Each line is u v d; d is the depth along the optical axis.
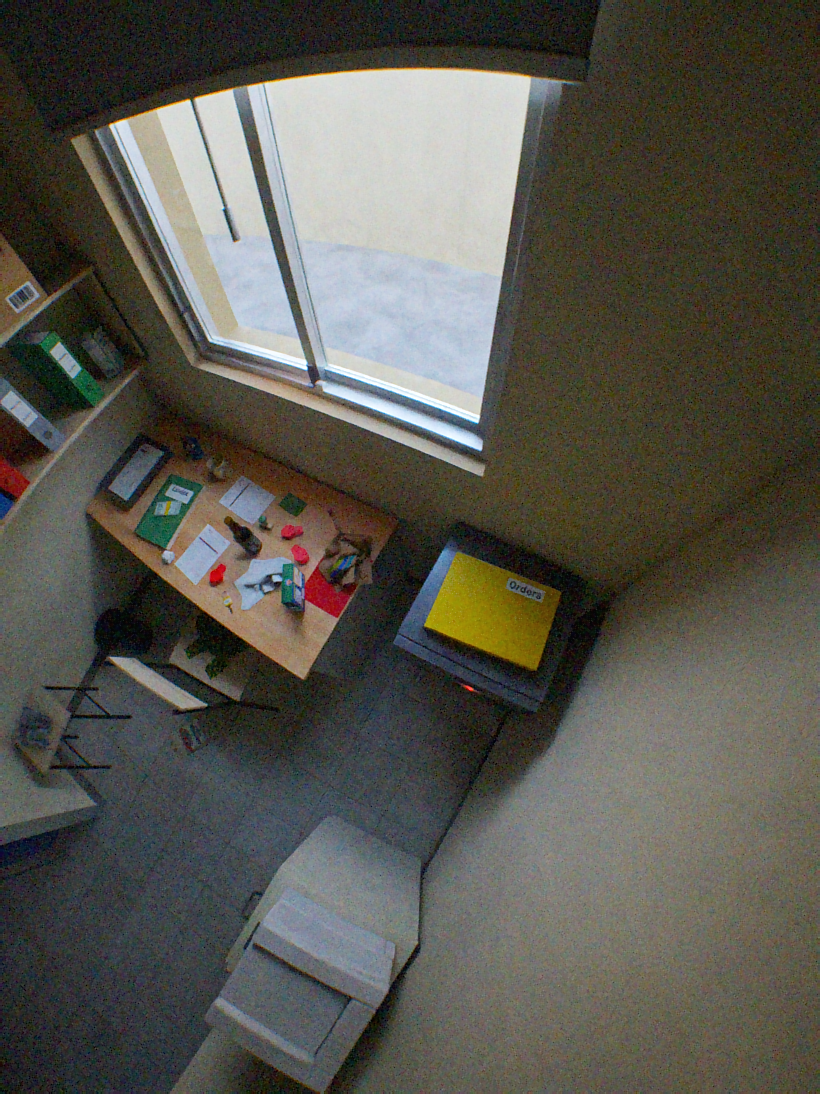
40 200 0.605
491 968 0.466
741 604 0.468
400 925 0.845
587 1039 0.219
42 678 1.350
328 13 0.202
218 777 1.552
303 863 0.974
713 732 0.396
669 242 0.316
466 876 0.902
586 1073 0.188
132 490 1.404
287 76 0.264
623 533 0.824
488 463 0.861
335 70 0.251
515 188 0.412
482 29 0.190
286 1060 0.454
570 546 0.987
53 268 0.812
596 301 0.429
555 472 0.773
